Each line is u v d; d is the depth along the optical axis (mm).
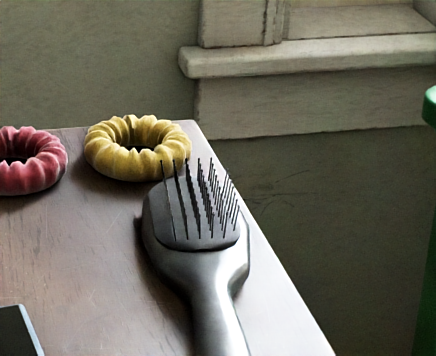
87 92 1411
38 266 691
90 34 1378
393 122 1506
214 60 1375
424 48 1431
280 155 1512
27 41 1364
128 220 743
